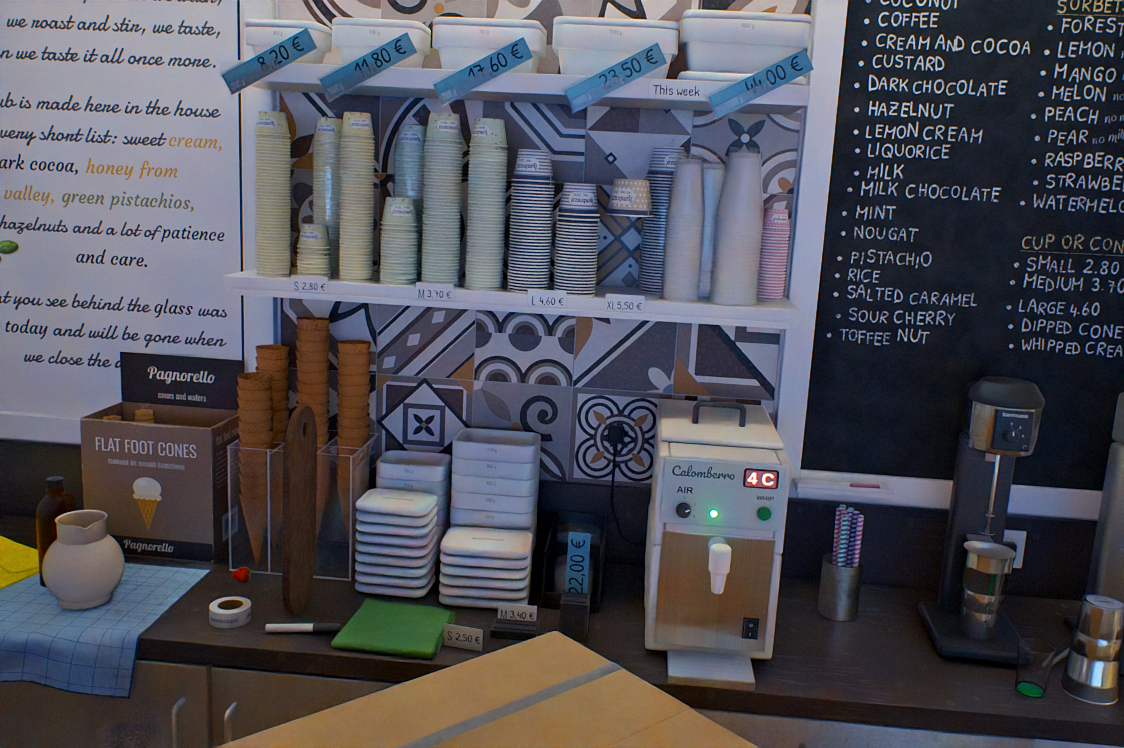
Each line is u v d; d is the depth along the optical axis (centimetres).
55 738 183.1
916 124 200.3
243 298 219.3
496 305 191.0
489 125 187.7
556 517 218.1
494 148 188.3
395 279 194.5
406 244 193.6
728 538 174.0
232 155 213.4
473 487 206.9
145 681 179.2
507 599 196.0
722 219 188.3
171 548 211.6
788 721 170.1
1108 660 170.2
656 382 216.0
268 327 218.4
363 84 185.7
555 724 134.7
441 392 220.6
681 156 198.6
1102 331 205.0
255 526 208.8
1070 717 166.5
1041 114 197.9
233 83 187.1
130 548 212.7
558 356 216.8
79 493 230.8
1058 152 199.0
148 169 215.5
